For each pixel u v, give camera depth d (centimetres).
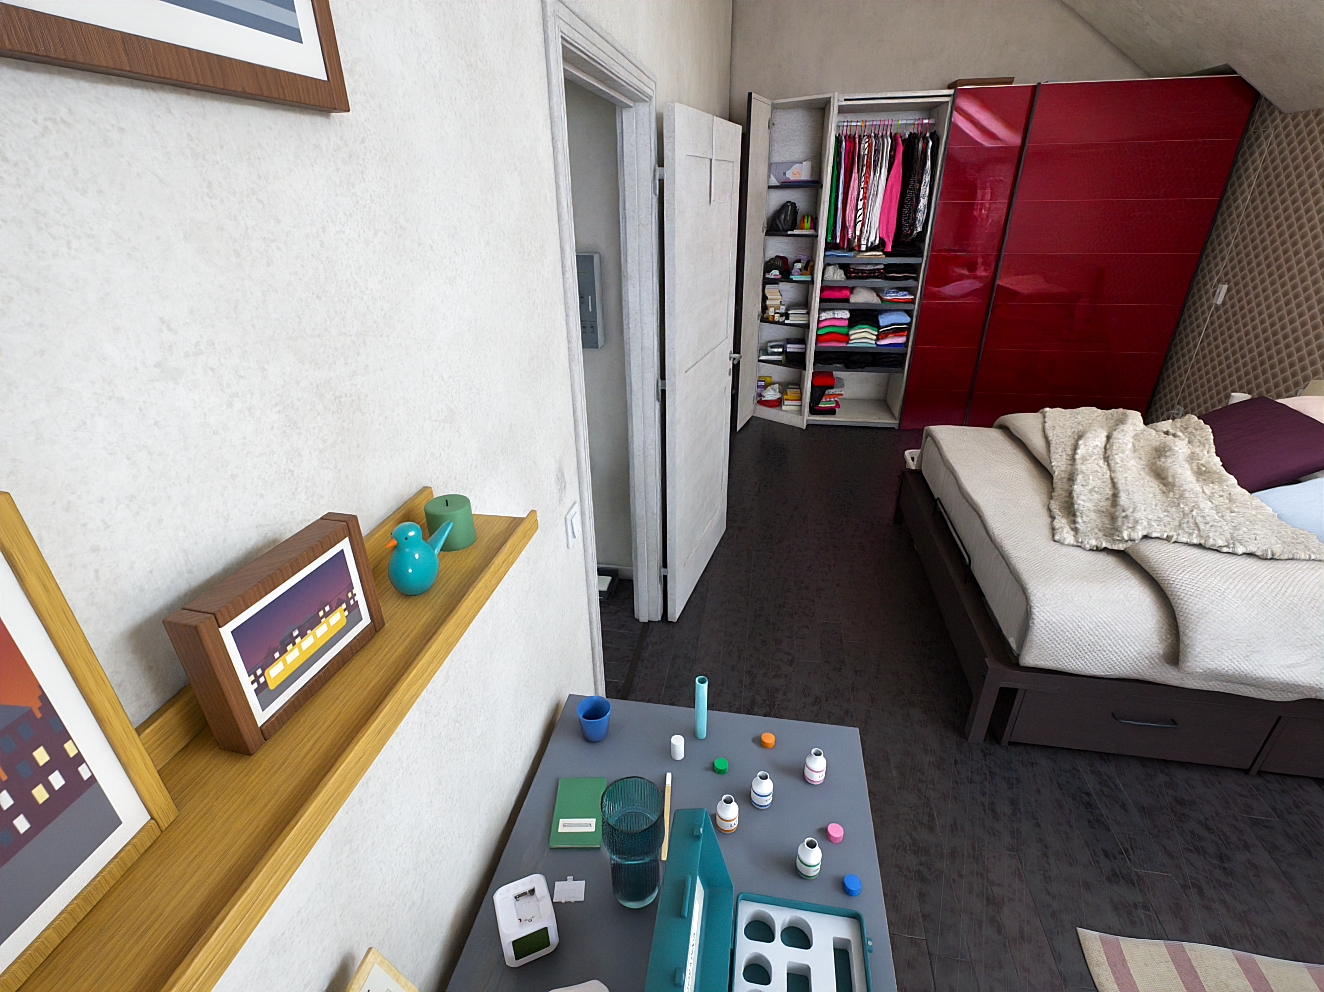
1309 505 224.8
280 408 55.2
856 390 562.2
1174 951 161.1
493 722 106.6
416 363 76.1
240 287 50.2
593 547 161.8
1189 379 442.1
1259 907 170.9
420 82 73.1
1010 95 402.8
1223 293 412.8
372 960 67.9
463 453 89.6
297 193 55.5
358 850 70.8
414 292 74.7
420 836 84.4
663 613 293.9
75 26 35.6
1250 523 209.7
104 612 41.3
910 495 336.0
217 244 47.9
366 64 63.5
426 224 76.3
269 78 49.1
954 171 426.1
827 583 314.2
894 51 453.1
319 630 51.6
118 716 37.0
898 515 365.8
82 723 35.3
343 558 53.5
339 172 60.7
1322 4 287.3
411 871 82.7
